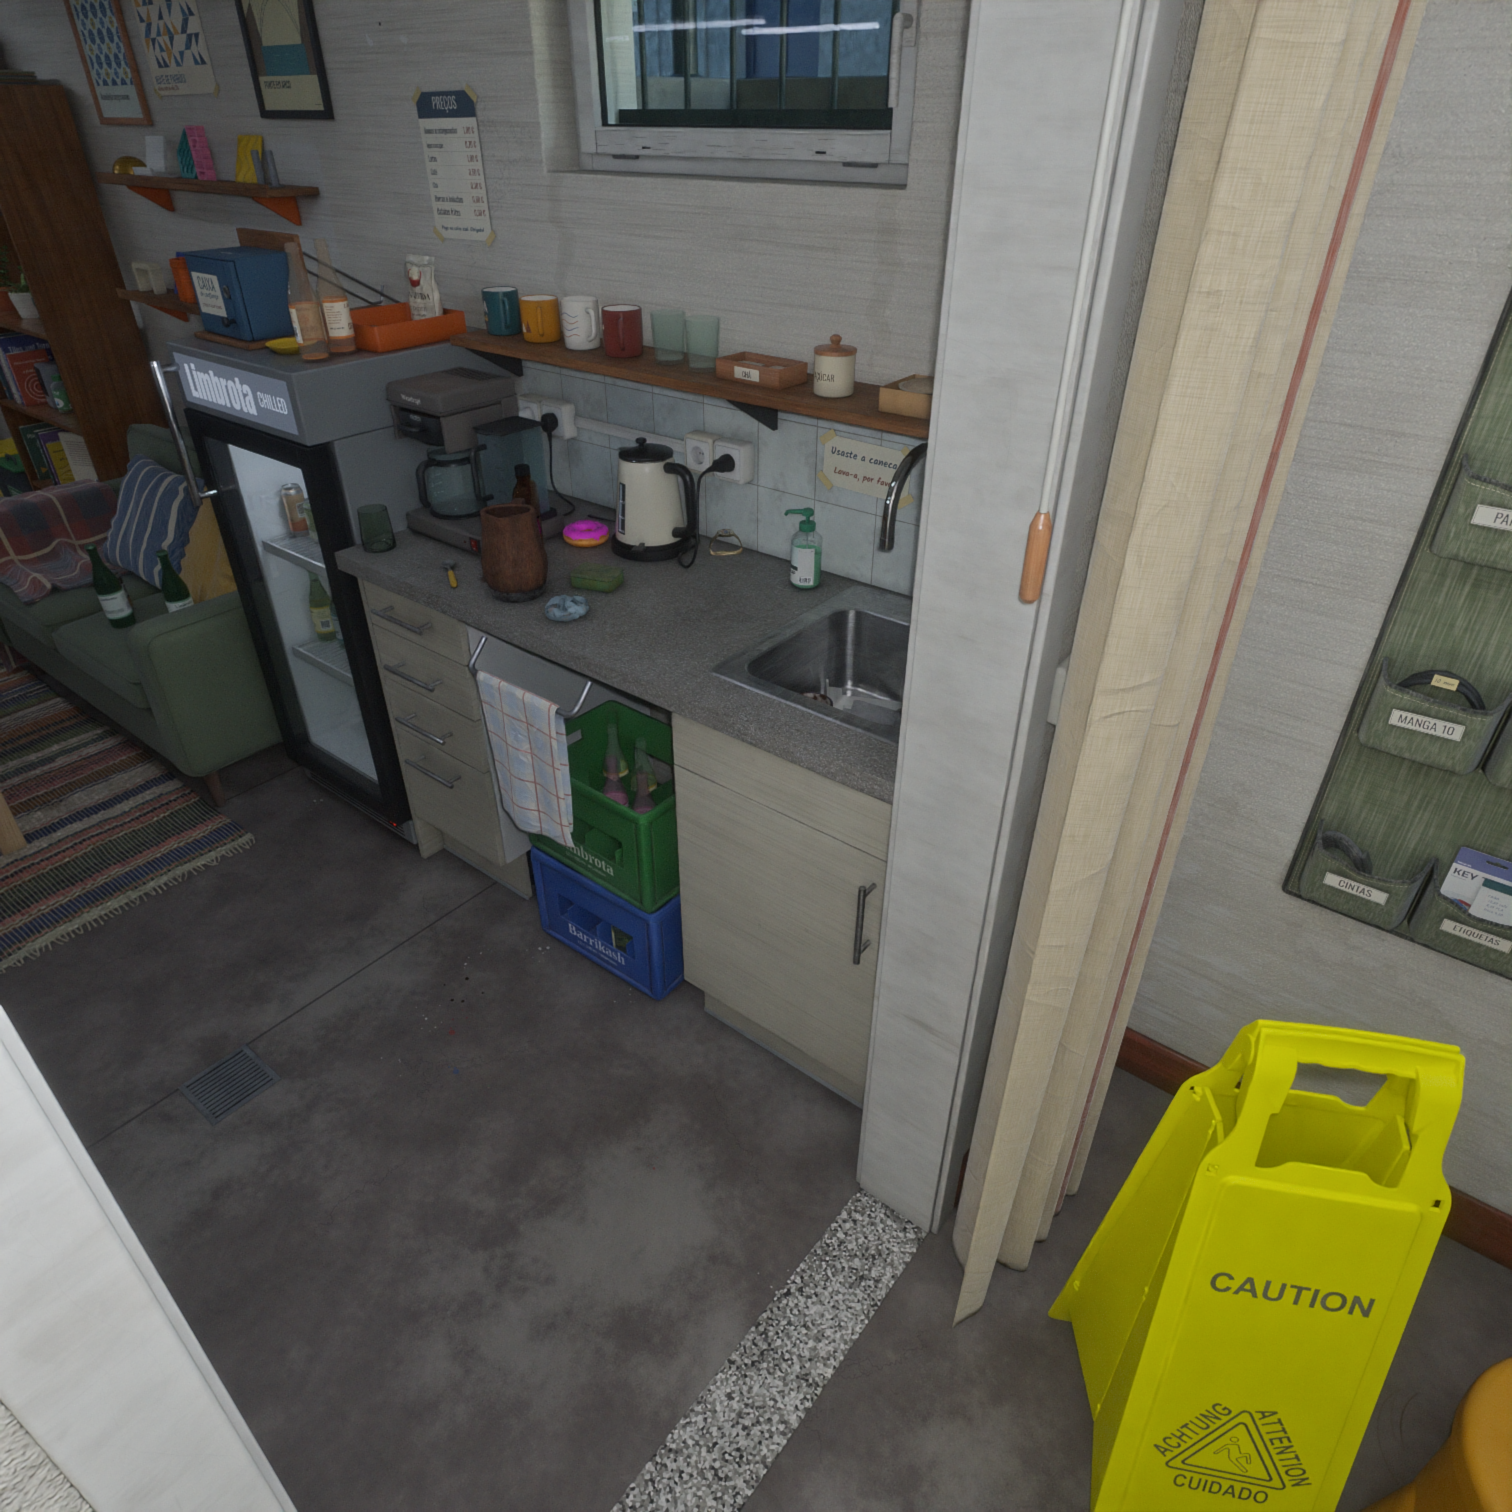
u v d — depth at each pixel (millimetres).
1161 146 979
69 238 3377
